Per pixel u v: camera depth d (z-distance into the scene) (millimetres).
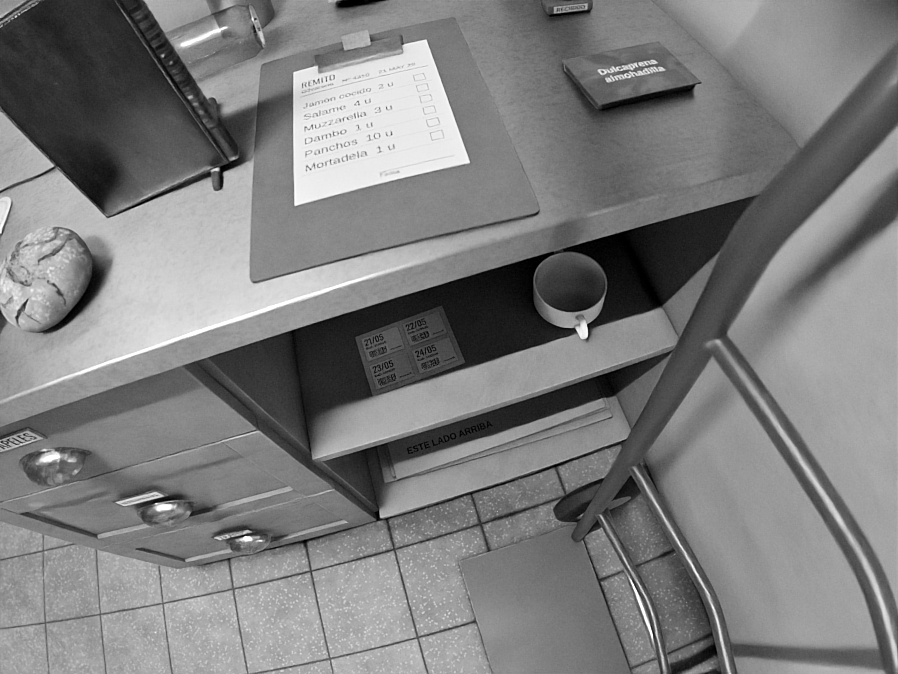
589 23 535
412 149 445
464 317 807
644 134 436
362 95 494
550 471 1193
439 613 1060
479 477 1086
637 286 805
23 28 282
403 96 486
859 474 472
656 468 1114
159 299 399
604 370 747
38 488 553
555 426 1107
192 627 1071
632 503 1135
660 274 758
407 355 783
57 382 371
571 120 452
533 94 475
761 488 687
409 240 396
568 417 1102
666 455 1035
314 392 769
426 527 1156
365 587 1100
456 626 1043
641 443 485
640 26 526
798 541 613
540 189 413
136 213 455
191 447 572
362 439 727
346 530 1166
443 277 411
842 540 242
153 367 395
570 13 546
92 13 297
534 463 1089
